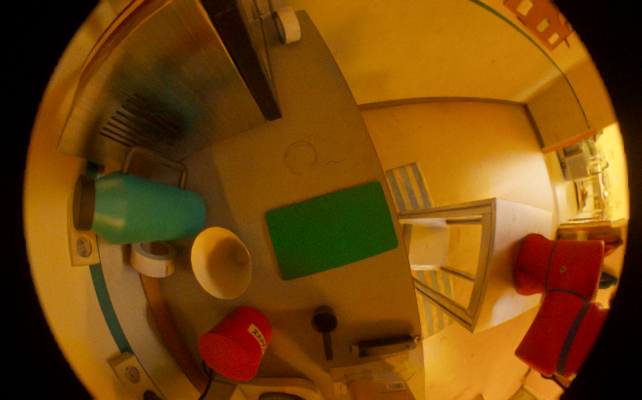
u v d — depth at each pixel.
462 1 0.282
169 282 0.290
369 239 0.300
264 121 0.304
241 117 0.267
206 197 0.311
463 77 0.934
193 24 0.080
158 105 0.151
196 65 0.132
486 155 1.263
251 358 0.177
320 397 0.239
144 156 0.157
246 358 0.175
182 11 0.059
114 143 0.144
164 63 0.102
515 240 0.300
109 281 0.154
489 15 0.289
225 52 0.135
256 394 0.230
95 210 0.084
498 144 1.280
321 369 0.273
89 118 0.069
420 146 1.261
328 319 0.284
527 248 0.269
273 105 0.267
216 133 0.280
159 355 0.187
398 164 1.244
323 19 0.472
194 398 0.182
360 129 0.324
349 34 0.573
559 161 1.297
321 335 0.284
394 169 1.239
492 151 1.269
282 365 0.274
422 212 0.710
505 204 0.311
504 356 0.990
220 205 0.309
